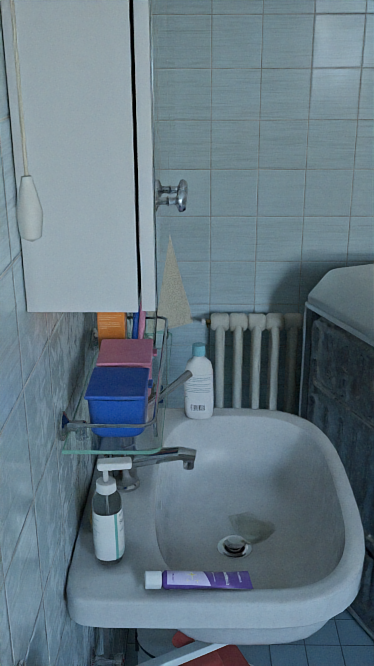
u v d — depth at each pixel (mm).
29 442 891
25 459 871
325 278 2103
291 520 1480
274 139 2309
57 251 842
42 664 968
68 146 799
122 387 1056
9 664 800
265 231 2416
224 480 1607
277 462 1610
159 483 1407
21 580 853
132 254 842
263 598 1080
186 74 2244
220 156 2331
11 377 805
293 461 1584
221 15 2182
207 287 2489
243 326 2417
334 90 2253
